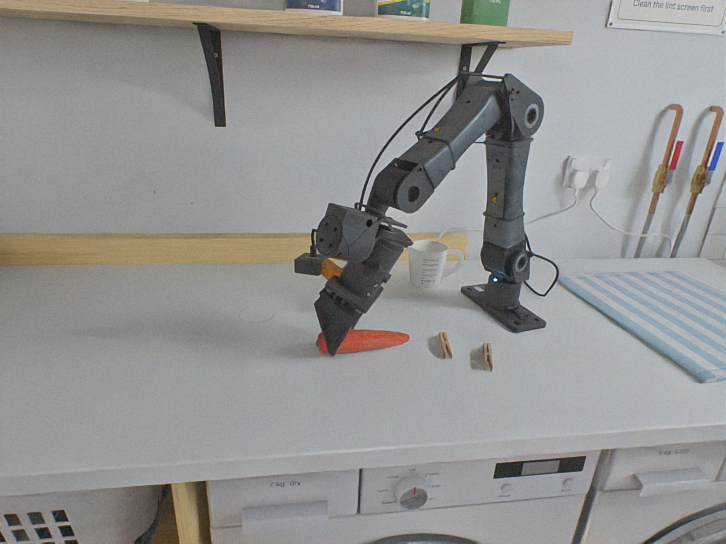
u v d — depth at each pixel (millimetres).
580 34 1086
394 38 963
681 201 1295
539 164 1194
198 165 1075
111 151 1037
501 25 928
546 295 1048
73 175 1044
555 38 868
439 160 692
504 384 740
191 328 849
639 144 1212
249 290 1000
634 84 1150
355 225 649
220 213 1124
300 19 796
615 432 655
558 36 868
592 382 756
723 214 1323
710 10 1104
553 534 830
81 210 1075
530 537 824
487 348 821
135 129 1027
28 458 562
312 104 1060
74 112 997
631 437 664
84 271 1048
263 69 1018
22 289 955
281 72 1026
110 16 775
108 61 971
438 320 920
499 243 883
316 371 748
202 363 753
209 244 1108
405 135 1117
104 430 609
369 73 1052
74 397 665
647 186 1262
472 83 765
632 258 1293
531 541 829
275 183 1115
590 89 1139
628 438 663
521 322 906
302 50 1015
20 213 1058
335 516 739
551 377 764
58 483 552
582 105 1151
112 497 777
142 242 1083
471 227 1233
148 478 569
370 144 1113
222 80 1010
